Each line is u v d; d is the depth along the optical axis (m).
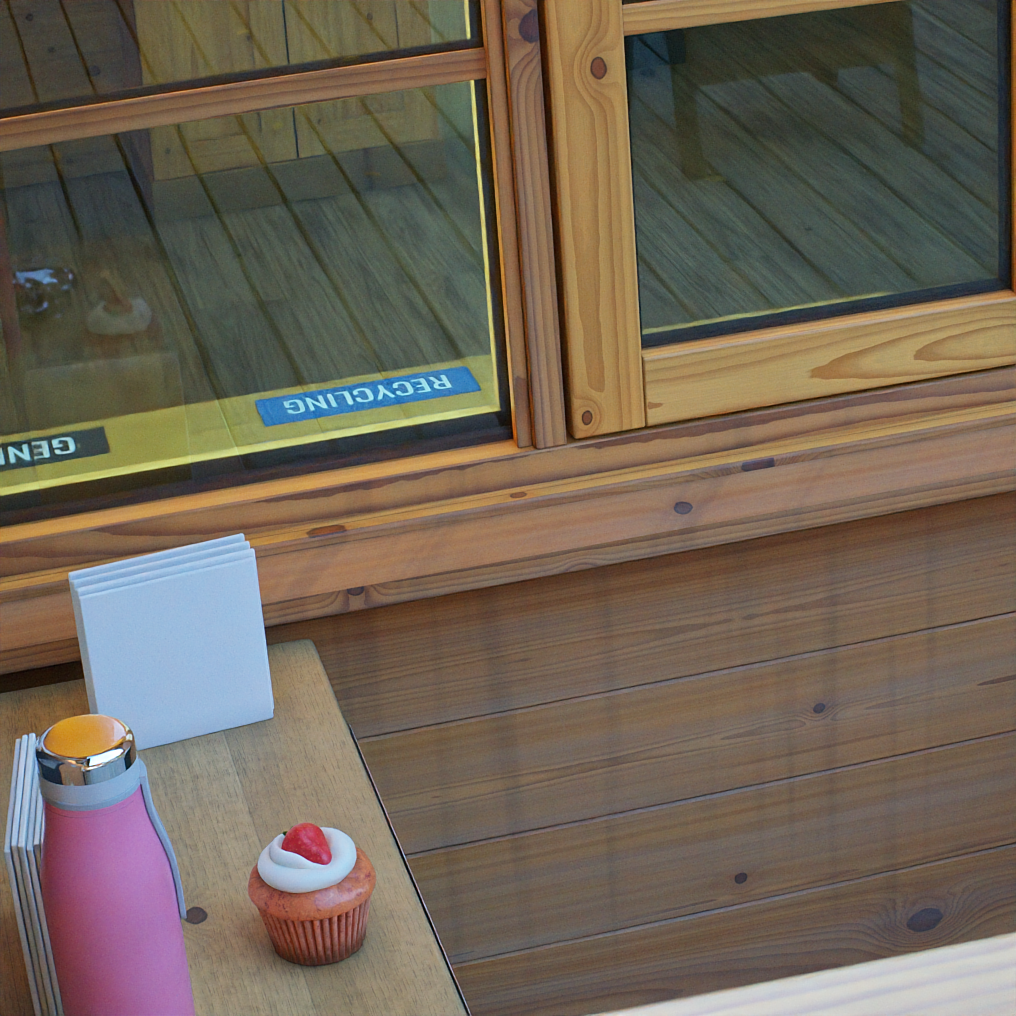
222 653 1.805
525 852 2.127
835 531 2.080
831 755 2.164
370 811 1.723
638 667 2.085
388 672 2.031
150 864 1.404
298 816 1.723
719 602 2.079
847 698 2.146
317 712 1.842
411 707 2.048
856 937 2.247
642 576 2.053
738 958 2.224
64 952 1.415
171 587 1.772
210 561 1.780
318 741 1.807
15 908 1.491
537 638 2.051
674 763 2.129
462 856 2.114
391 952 1.580
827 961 2.250
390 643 2.021
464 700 2.057
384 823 1.710
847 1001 0.297
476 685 2.054
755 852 2.184
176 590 1.774
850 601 2.110
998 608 2.149
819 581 2.095
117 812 1.385
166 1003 1.433
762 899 2.208
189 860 1.684
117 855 1.390
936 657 2.152
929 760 2.192
